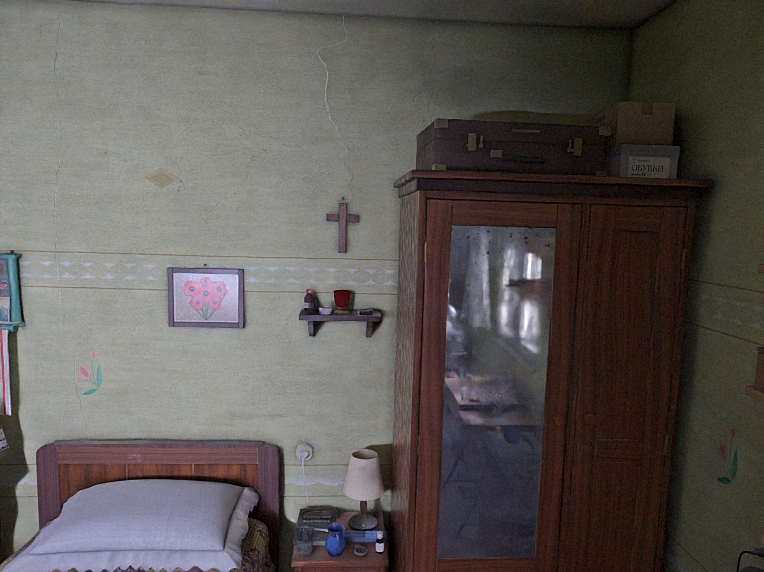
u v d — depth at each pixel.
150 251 2.296
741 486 1.626
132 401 2.365
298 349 2.381
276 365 2.384
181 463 2.347
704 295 1.812
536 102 2.317
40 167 2.231
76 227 2.267
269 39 2.225
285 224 2.315
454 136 1.781
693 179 1.729
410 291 1.892
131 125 2.232
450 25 2.260
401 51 2.261
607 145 1.945
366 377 2.414
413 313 1.796
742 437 1.626
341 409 2.424
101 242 2.280
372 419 2.438
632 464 1.869
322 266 2.345
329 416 2.425
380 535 2.126
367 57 2.255
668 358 1.825
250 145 2.269
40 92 2.197
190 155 2.260
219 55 2.221
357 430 2.440
